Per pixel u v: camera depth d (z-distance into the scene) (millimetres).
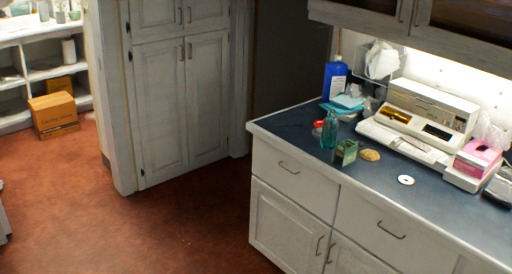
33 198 2629
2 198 2602
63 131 3428
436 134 1653
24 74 3278
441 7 1508
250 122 1861
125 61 2321
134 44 2316
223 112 2981
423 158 1559
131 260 2203
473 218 1290
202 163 3073
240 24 2703
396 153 1662
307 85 3367
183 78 2624
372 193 1413
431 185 1460
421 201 1372
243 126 3105
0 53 3549
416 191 1425
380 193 1409
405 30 1465
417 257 1353
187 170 2999
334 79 1999
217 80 2822
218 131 3024
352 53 2066
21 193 2668
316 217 1727
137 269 2147
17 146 3225
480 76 1581
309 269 1870
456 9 1566
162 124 2658
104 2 2092
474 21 1363
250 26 2767
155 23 2338
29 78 3353
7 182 2769
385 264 1488
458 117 1573
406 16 1442
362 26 1631
